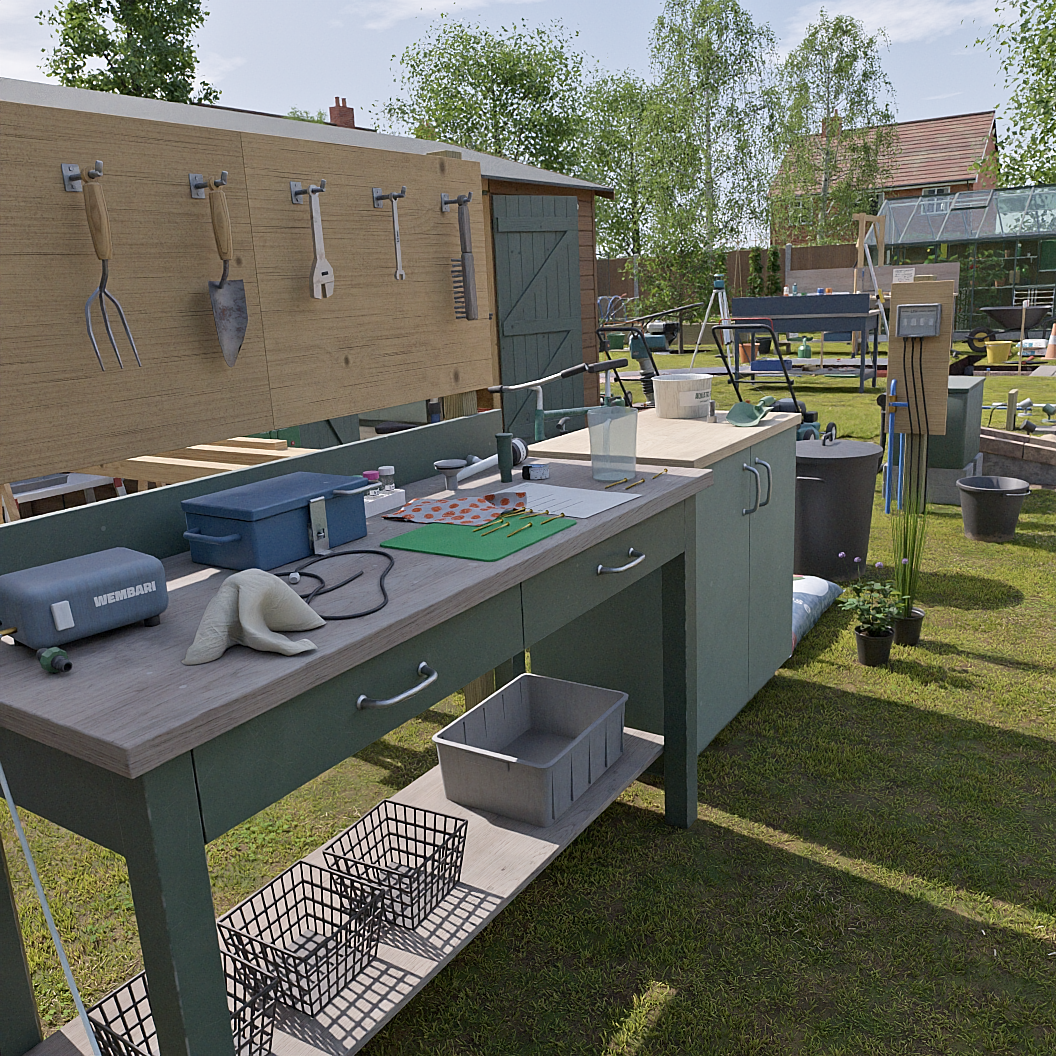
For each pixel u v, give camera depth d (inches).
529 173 298.23
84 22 887.28
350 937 60.04
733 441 97.90
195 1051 42.95
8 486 143.87
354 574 58.44
